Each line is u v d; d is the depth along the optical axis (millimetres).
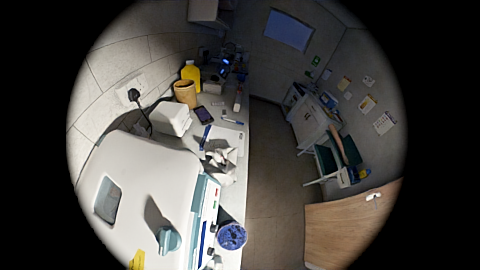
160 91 470
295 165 1504
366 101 646
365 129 689
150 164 133
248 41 1382
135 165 120
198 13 324
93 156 81
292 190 1227
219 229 217
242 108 666
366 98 638
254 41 1370
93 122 112
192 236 119
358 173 596
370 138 602
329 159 1088
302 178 1373
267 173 1335
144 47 218
